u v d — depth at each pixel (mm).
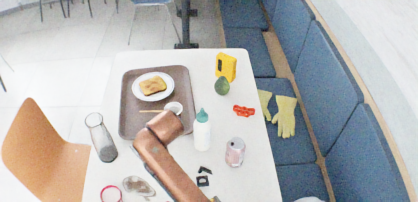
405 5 799
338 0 1301
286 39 1939
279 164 1403
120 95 1244
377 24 996
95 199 907
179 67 1404
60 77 2432
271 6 2265
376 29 1007
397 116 899
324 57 1399
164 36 2933
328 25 1441
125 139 1079
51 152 1287
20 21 3239
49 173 1236
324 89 1399
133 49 2758
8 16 3403
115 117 1179
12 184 1596
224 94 1276
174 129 712
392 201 818
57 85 2355
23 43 2839
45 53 2693
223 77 1245
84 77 2443
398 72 887
